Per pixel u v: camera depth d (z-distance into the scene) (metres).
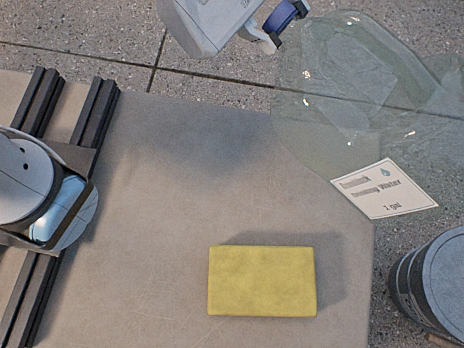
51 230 0.381
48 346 0.556
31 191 0.350
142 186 0.635
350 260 0.593
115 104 0.681
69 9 1.439
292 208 0.621
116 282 0.585
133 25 1.412
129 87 1.324
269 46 0.381
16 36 1.400
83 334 0.561
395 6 1.432
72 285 0.584
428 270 0.838
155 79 1.334
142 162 0.650
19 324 0.528
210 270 0.537
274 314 0.517
